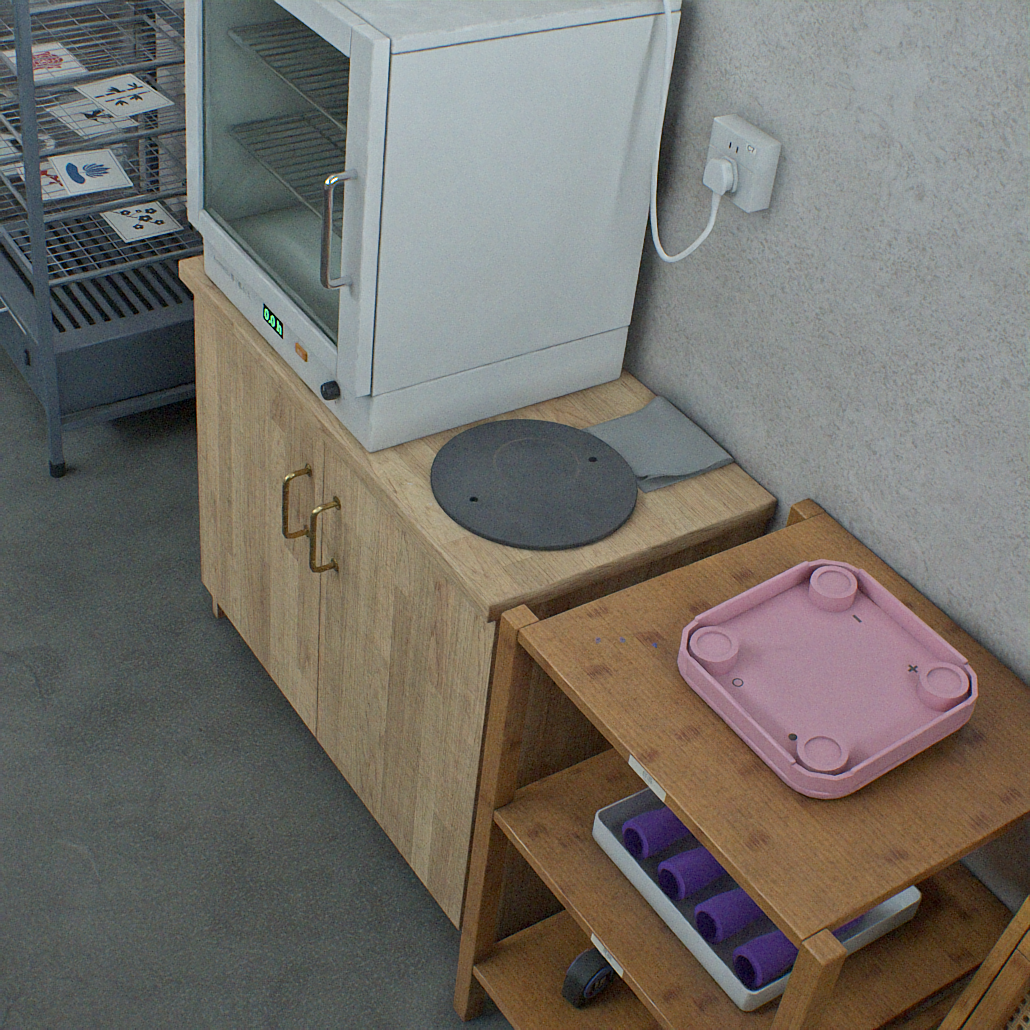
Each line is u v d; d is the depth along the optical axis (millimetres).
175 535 2977
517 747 1889
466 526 1937
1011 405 1681
